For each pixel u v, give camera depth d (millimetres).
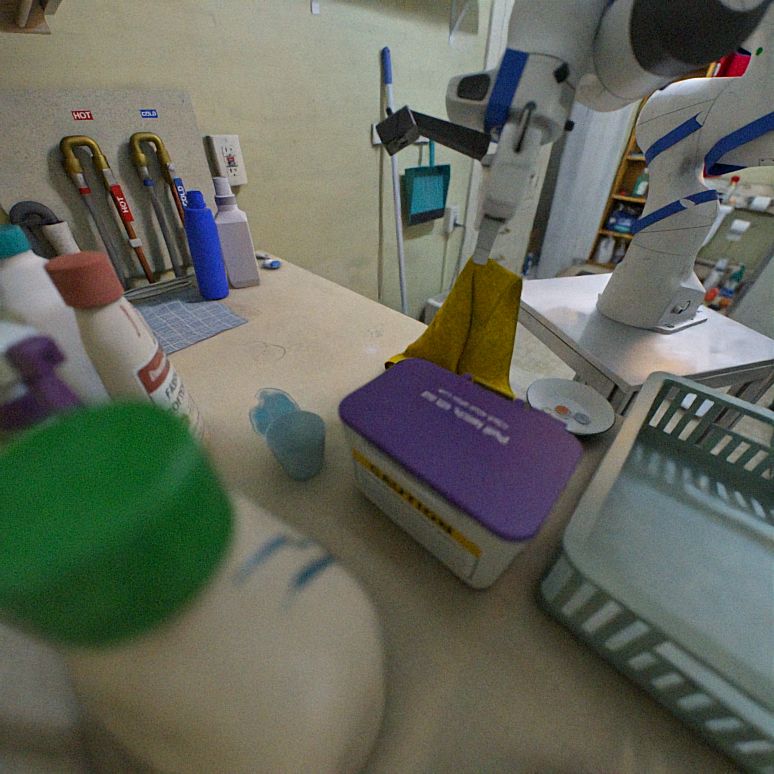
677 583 297
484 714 232
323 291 808
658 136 526
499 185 291
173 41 709
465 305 435
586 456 418
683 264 577
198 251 695
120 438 88
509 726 227
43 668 219
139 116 718
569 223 2690
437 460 256
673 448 416
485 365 493
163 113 745
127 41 660
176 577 84
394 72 1115
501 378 513
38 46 581
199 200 659
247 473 394
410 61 1137
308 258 1213
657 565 310
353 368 561
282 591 114
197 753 91
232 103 841
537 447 267
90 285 265
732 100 439
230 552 108
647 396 356
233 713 93
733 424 694
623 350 579
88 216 734
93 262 262
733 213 3003
